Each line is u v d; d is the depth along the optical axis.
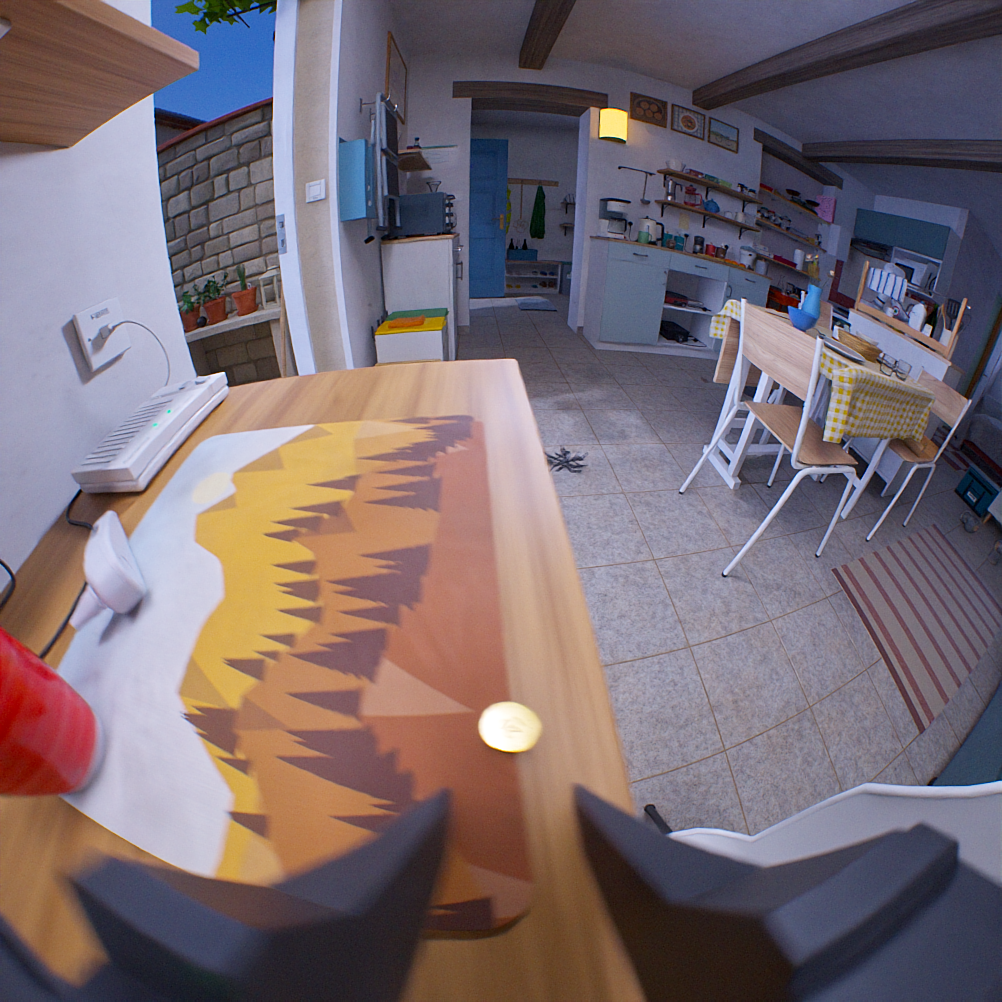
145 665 0.106
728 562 1.106
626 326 2.575
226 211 1.292
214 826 0.060
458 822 0.088
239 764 0.087
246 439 0.284
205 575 0.164
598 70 1.510
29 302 0.110
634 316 2.526
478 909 0.058
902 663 0.631
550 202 4.024
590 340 2.838
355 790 0.093
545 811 0.094
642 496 1.378
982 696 0.379
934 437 2.251
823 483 1.471
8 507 0.110
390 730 0.117
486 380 0.380
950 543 1.017
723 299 2.449
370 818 0.084
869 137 1.000
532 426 0.308
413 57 1.346
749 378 1.416
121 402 0.286
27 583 0.106
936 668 0.556
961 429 2.026
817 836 0.122
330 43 0.520
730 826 0.439
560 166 3.677
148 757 0.070
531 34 1.030
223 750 0.090
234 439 0.284
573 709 0.131
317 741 0.107
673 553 1.149
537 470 0.261
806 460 0.828
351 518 0.213
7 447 0.110
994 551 0.818
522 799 0.097
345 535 0.202
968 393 2.298
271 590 0.165
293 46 0.471
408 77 1.448
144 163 0.194
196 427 0.310
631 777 0.594
